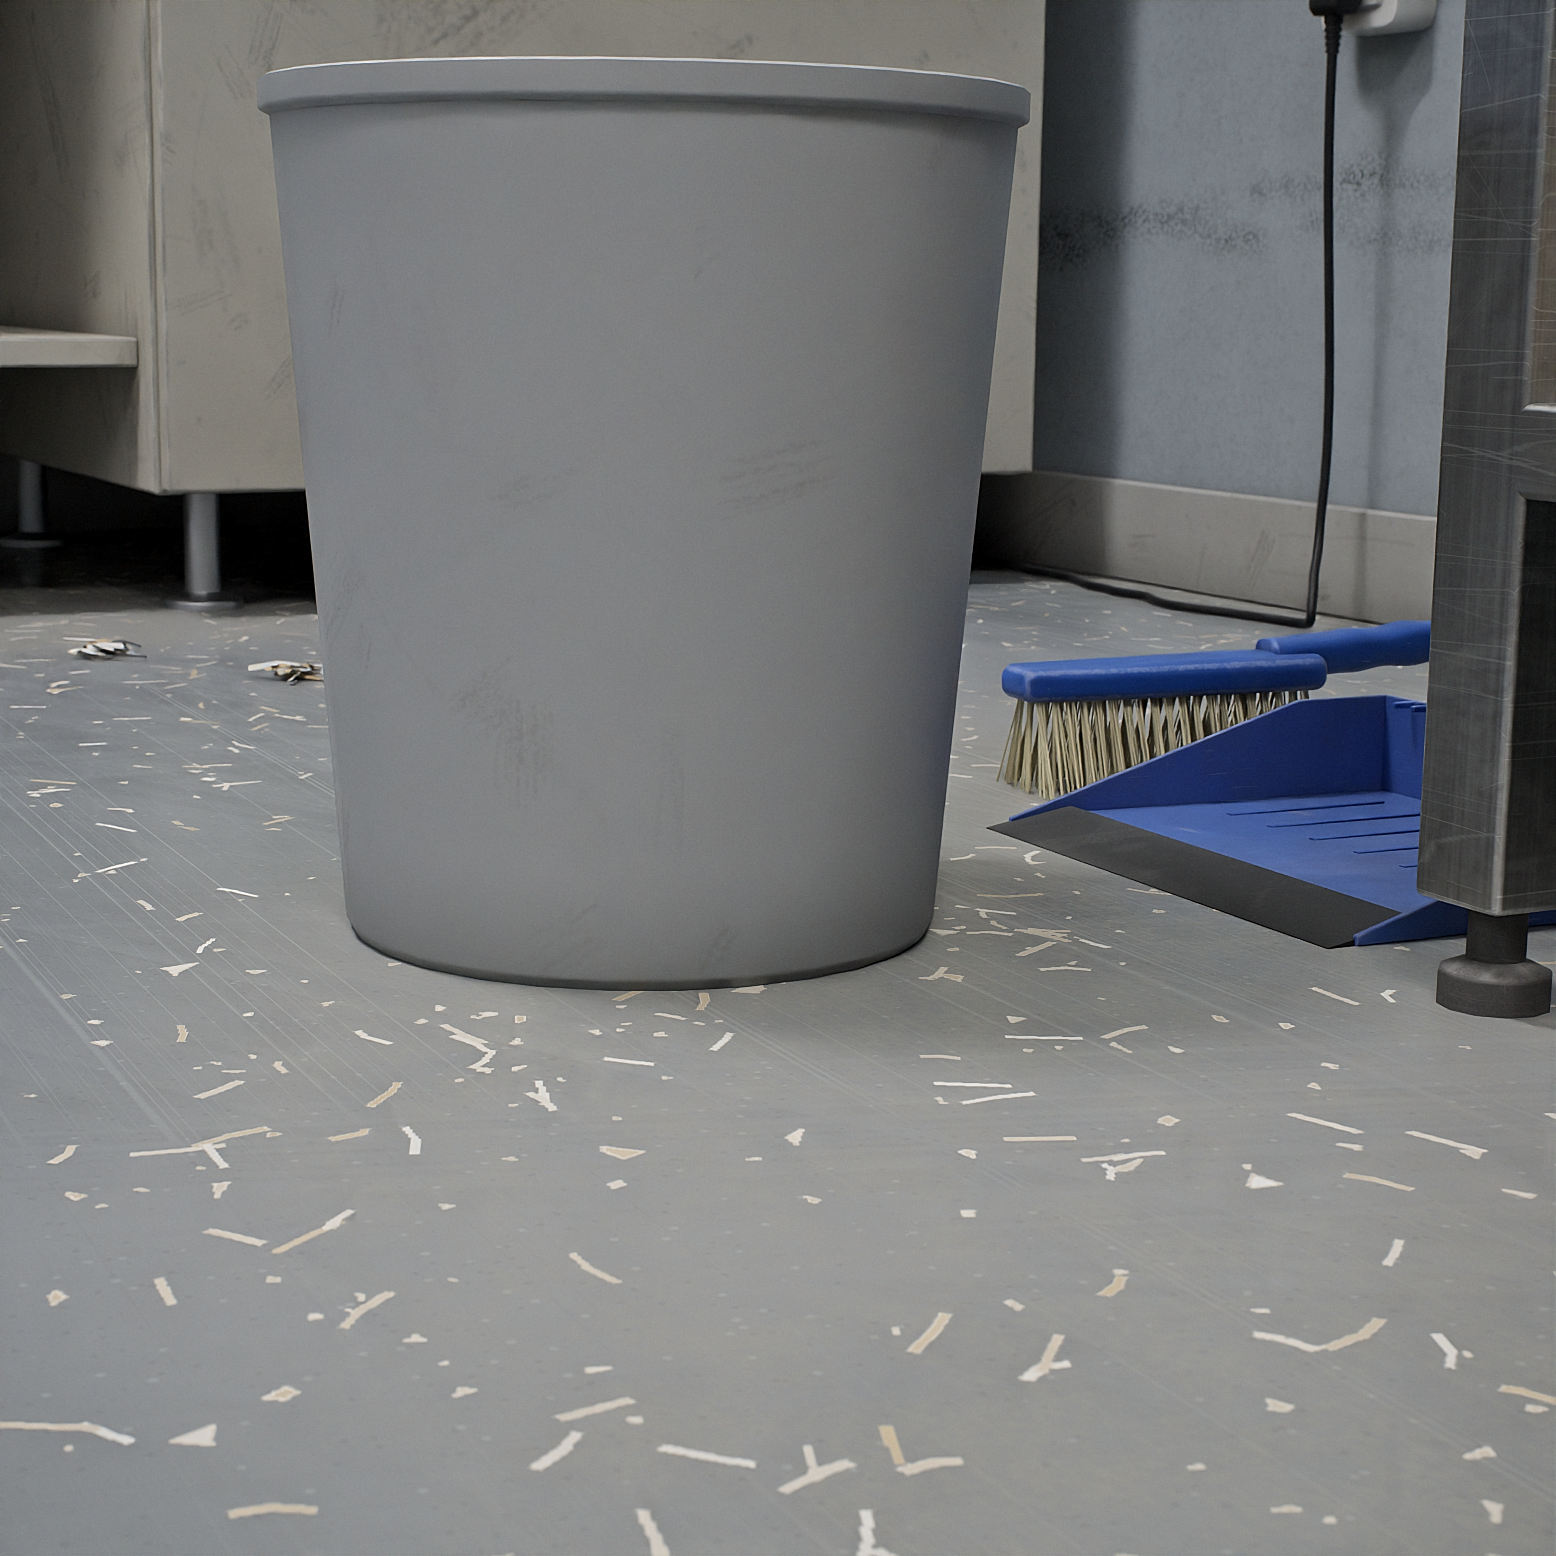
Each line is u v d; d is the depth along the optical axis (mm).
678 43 1996
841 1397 594
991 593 2140
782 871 930
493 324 879
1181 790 1257
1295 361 2045
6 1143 758
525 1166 745
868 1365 611
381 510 920
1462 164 885
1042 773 1284
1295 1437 576
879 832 954
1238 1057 860
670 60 849
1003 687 1300
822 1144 767
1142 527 2213
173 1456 559
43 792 1269
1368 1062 857
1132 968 970
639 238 865
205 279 1862
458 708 918
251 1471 553
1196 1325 638
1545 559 882
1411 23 1885
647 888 919
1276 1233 700
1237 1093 822
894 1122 788
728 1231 696
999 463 2180
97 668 1667
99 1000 908
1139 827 1200
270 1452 562
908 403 917
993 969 966
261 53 1855
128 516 2543
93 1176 731
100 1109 790
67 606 1973
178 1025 879
